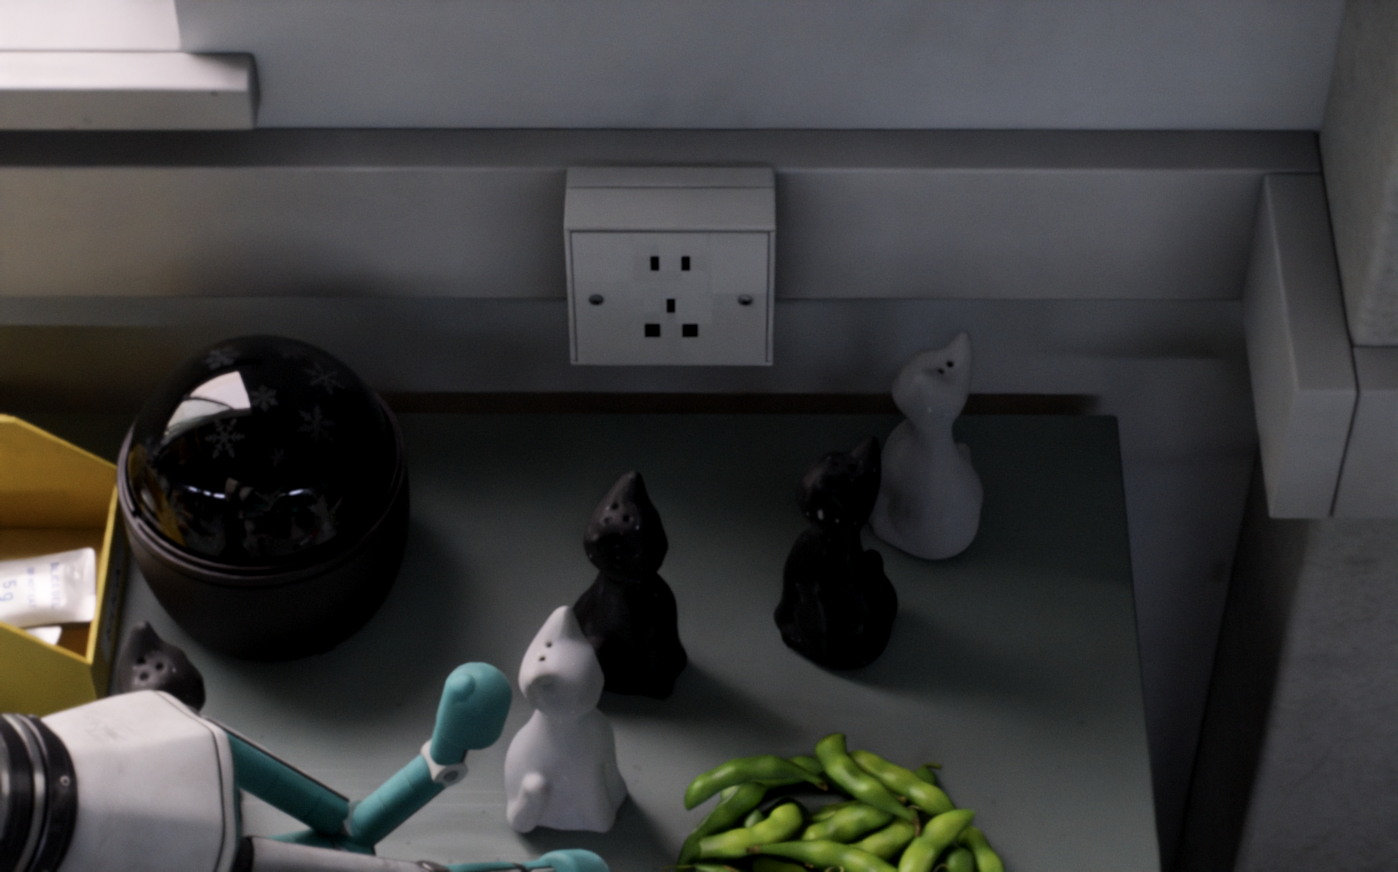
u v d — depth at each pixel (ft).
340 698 4.549
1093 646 4.600
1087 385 4.927
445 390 4.947
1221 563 5.257
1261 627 4.966
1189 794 5.727
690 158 4.479
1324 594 4.668
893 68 4.430
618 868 4.370
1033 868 4.368
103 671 4.524
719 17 4.361
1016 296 4.655
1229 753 5.276
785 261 4.603
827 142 4.498
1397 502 4.377
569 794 4.351
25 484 4.655
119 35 4.435
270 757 3.703
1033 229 4.550
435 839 4.401
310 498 4.339
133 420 4.873
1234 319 4.811
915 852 4.298
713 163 4.473
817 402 4.961
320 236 4.572
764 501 4.769
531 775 4.322
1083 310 4.799
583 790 4.332
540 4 4.346
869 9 4.348
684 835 4.403
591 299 4.486
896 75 4.440
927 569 4.688
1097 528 4.735
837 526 4.367
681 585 4.672
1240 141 4.496
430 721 4.524
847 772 4.357
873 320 4.819
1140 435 5.015
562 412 4.984
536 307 4.803
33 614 4.509
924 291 4.649
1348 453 4.301
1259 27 4.368
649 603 4.412
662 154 4.484
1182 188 4.485
